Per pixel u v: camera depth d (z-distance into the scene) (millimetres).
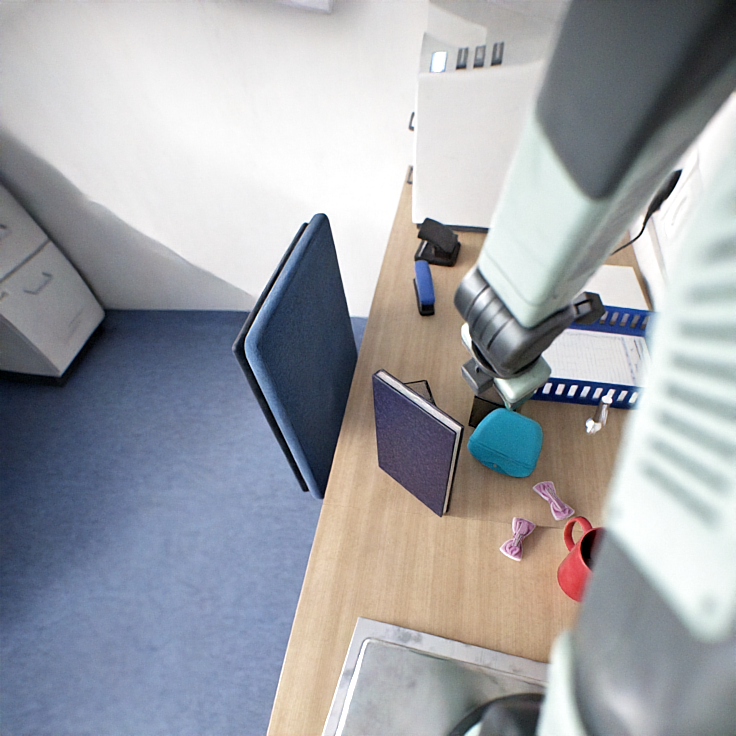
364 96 1333
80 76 1483
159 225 1738
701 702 92
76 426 1864
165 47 1380
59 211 1784
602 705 122
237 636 1395
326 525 736
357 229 1673
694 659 94
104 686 1316
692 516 95
